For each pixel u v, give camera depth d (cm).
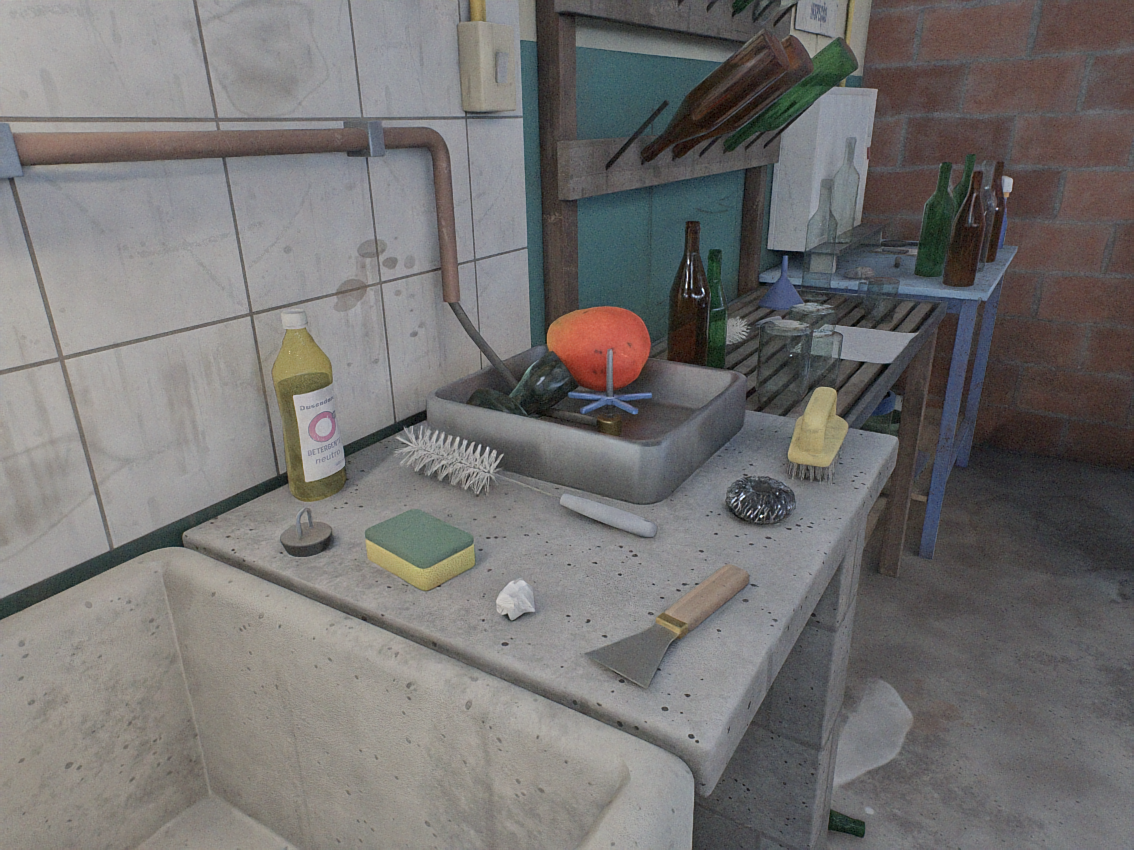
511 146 122.2
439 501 88.8
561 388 103.7
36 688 70.0
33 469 72.2
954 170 285.9
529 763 56.9
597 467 88.1
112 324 75.7
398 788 67.3
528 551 78.2
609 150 135.6
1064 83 262.3
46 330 71.0
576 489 91.1
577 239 136.7
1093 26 254.4
